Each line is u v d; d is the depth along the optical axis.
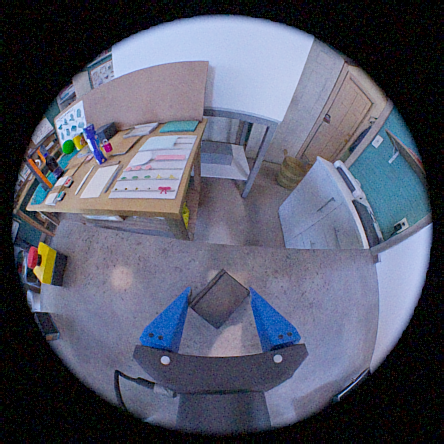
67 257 0.119
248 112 0.537
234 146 1.419
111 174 0.275
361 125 0.853
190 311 0.136
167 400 0.051
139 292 0.135
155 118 0.439
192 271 0.161
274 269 0.176
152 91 0.317
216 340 0.121
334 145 1.523
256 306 0.108
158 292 0.141
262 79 0.337
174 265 0.161
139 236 0.171
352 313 0.140
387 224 0.385
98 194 0.238
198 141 0.388
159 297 0.138
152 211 0.241
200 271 0.163
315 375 0.078
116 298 0.122
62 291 0.087
